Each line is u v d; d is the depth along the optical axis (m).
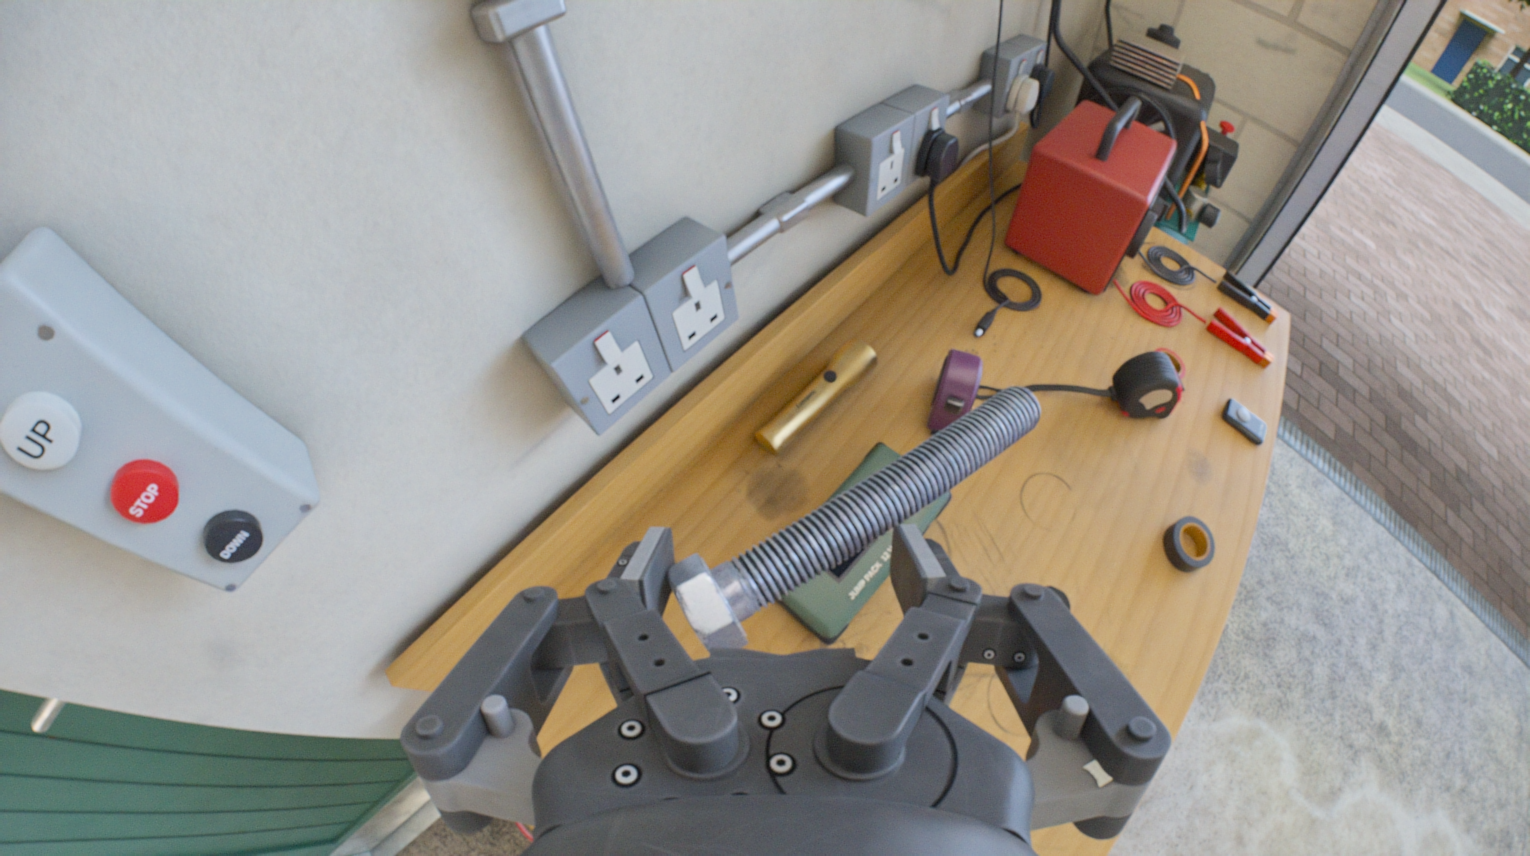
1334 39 0.433
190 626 0.191
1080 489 0.431
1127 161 0.456
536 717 0.098
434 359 0.259
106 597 0.140
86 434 0.092
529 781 0.069
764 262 0.448
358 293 0.203
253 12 0.101
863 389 0.519
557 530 0.394
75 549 0.121
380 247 0.200
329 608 0.280
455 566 0.365
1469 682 0.579
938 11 0.394
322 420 0.220
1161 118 0.567
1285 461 1.141
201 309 0.144
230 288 0.151
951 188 0.588
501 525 0.383
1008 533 0.419
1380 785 0.568
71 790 0.213
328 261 0.183
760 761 0.069
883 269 0.572
